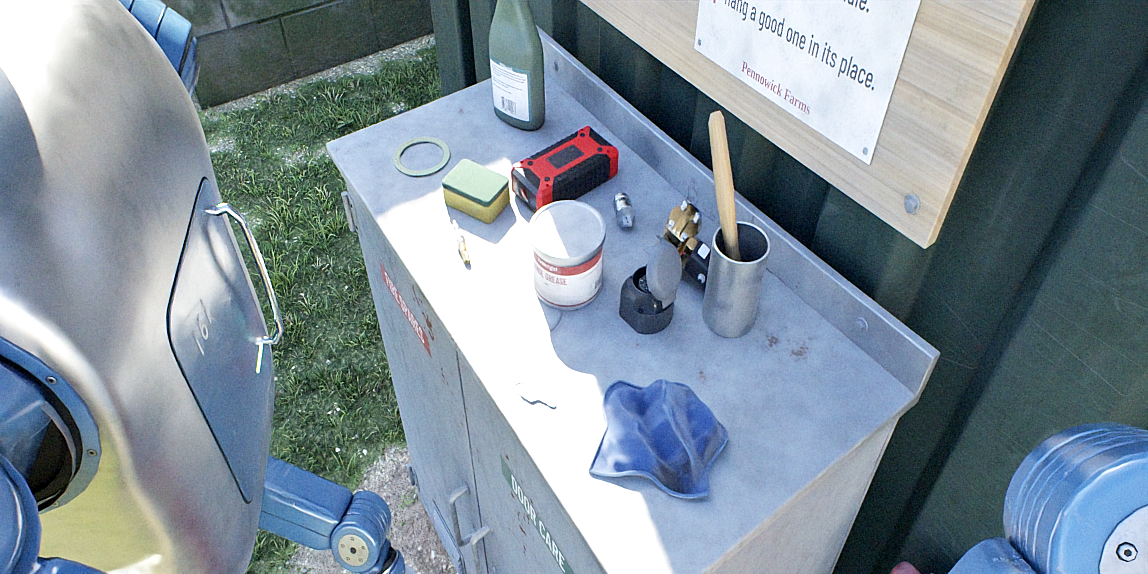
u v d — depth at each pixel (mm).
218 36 3023
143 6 674
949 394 892
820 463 760
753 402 813
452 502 1184
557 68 1244
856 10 712
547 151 1061
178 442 523
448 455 1245
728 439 781
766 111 856
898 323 810
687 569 687
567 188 1027
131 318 466
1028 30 688
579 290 894
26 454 433
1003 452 809
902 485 1010
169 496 525
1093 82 660
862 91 735
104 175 464
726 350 864
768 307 908
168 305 512
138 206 494
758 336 877
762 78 842
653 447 748
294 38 3195
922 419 940
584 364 854
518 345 875
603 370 847
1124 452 280
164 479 517
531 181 1016
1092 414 714
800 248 894
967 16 629
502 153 1135
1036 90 699
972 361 850
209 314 581
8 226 399
